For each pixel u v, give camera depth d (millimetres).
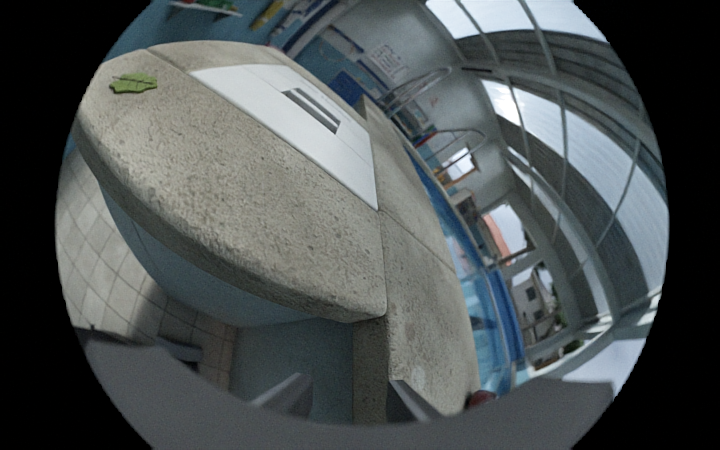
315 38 2311
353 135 285
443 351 150
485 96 2969
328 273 100
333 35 2295
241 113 102
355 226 146
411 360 109
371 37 2359
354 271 118
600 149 565
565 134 1151
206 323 480
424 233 296
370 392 92
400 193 305
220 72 97
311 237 104
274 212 92
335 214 134
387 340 113
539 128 1827
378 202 219
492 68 1556
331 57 2713
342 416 108
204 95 75
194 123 65
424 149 4468
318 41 2378
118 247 227
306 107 220
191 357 272
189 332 395
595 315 991
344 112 338
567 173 1599
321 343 192
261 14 690
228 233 65
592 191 1026
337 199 146
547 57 530
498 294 3093
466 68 2165
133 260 290
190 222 52
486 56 1736
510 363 1952
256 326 396
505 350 1930
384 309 121
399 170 411
